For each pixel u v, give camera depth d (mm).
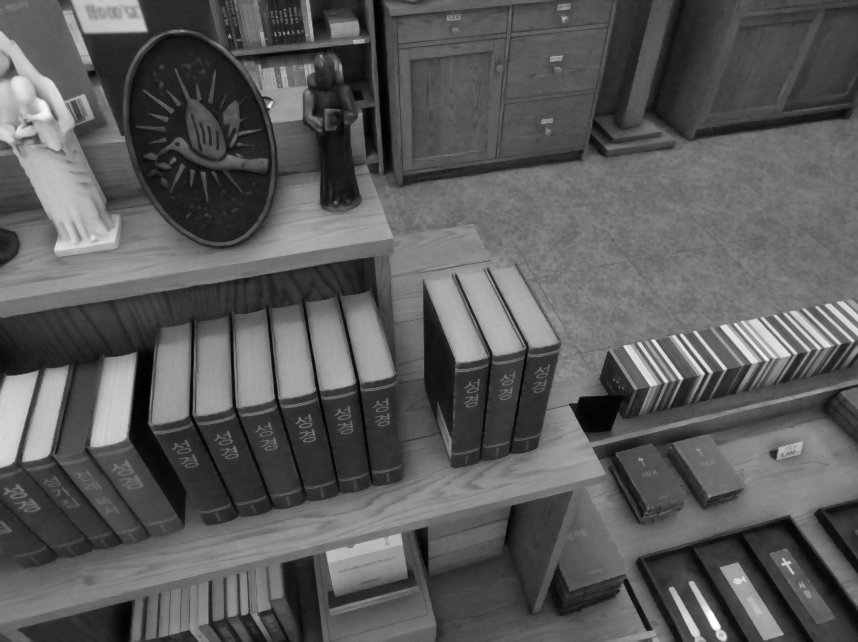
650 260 2638
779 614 1218
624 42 3321
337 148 632
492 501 767
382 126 3235
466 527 1165
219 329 693
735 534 1323
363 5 2687
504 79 2805
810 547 1294
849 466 1468
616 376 1564
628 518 1375
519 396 735
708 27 3088
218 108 583
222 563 712
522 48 2723
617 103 3581
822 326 1636
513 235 2774
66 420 627
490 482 786
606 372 1616
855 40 3252
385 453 733
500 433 769
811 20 3068
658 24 2964
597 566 1164
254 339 682
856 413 1499
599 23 2738
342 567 1051
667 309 2415
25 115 513
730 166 3198
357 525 745
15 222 671
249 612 1054
